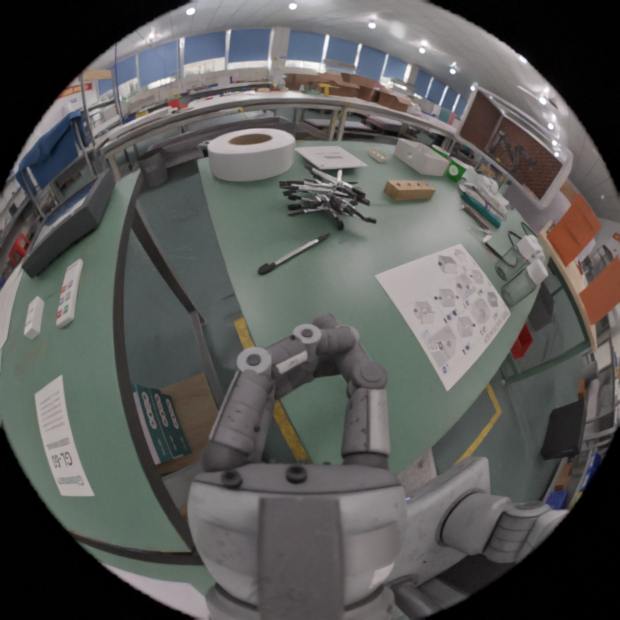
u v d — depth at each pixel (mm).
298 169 332
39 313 132
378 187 334
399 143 418
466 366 189
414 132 3241
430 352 193
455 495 222
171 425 524
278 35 2930
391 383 176
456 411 166
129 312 943
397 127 3047
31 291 147
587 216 246
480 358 197
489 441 801
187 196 1466
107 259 202
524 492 535
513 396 946
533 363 1090
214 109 1108
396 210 304
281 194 286
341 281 221
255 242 234
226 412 64
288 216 262
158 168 1411
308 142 417
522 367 1062
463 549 106
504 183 4244
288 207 265
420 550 162
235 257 221
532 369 748
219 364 902
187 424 604
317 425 153
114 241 217
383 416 75
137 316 942
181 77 3378
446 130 2103
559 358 549
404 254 255
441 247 277
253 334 183
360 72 5608
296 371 106
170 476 183
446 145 2496
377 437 67
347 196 239
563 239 452
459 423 863
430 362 189
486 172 3095
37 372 102
